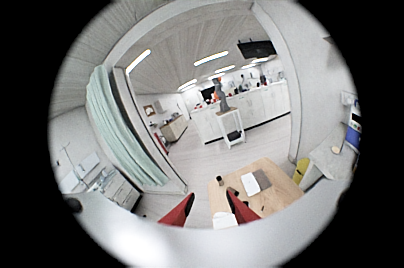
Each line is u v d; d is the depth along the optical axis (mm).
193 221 790
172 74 2840
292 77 544
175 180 1196
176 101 6497
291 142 894
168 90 4870
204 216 832
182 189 1245
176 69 2567
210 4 309
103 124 638
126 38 449
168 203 1163
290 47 360
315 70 243
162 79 2835
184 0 276
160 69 2042
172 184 1195
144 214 949
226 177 446
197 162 2031
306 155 613
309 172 250
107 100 558
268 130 1935
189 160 2228
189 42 1368
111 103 602
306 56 256
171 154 2947
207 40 1477
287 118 1918
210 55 2406
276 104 2001
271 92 1904
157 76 2377
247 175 383
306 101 496
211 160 1908
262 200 245
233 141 1965
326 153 150
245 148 1787
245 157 1559
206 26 967
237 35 1416
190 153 2540
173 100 6033
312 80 326
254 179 343
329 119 248
